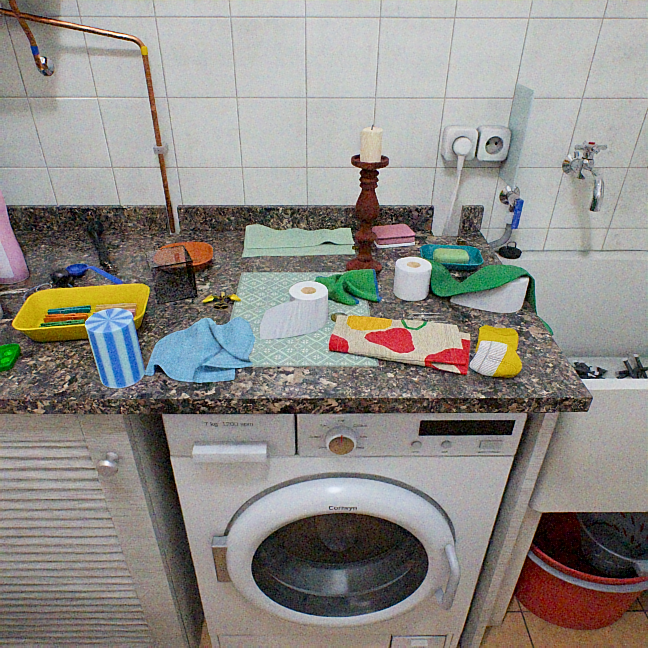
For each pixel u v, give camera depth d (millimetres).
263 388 776
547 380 794
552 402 766
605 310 1363
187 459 896
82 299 954
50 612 1116
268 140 1175
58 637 1173
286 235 1245
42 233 1258
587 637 1341
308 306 873
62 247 1191
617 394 877
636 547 1398
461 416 842
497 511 981
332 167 1209
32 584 1059
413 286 973
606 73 1106
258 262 1129
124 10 1036
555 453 962
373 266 1084
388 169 1213
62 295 948
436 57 1086
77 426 811
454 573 939
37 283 1047
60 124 1152
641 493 1021
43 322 918
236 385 781
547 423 844
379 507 900
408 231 1199
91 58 1082
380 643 1248
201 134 1166
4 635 1158
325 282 1009
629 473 988
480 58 1088
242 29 1055
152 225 1264
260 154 1191
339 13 1042
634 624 1369
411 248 1192
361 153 973
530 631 1353
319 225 1268
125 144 1177
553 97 1131
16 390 770
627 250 1335
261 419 841
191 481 927
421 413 841
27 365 821
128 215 1249
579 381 792
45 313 936
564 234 1305
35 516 934
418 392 769
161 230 1271
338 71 1099
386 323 910
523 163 1208
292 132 1166
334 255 1160
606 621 1336
